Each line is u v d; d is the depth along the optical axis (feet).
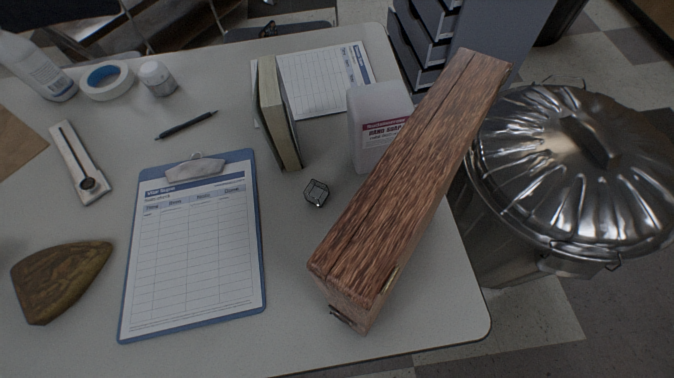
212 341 1.490
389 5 6.786
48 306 1.527
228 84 2.357
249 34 4.203
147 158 2.056
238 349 1.466
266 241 1.722
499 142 2.355
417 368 3.448
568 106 2.414
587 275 2.188
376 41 2.500
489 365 3.421
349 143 1.844
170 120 2.211
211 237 1.737
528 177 2.163
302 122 2.129
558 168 2.146
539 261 2.223
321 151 2.000
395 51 3.918
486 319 1.466
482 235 2.727
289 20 6.735
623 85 5.275
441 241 1.663
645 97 5.121
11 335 1.558
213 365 1.439
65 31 4.521
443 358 3.480
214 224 1.775
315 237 1.716
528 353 3.455
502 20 2.642
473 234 2.866
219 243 1.717
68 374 1.457
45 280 1.586
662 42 5.649
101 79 2.472
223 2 6.282
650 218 2.010
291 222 1.769
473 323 1.461
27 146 2.165
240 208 1.816
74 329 1.554
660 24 5.419
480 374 3.386
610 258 2.026
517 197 2.148
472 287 1.539
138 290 1.616
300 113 2.152
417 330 1.460
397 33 3.394
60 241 1.797
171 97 2.325
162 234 1.764
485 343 3.527
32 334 1.554
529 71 5.566
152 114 2.250
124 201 1.903
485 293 3.787
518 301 3.721
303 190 1.867
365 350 1.433
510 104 2.543
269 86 1.492
